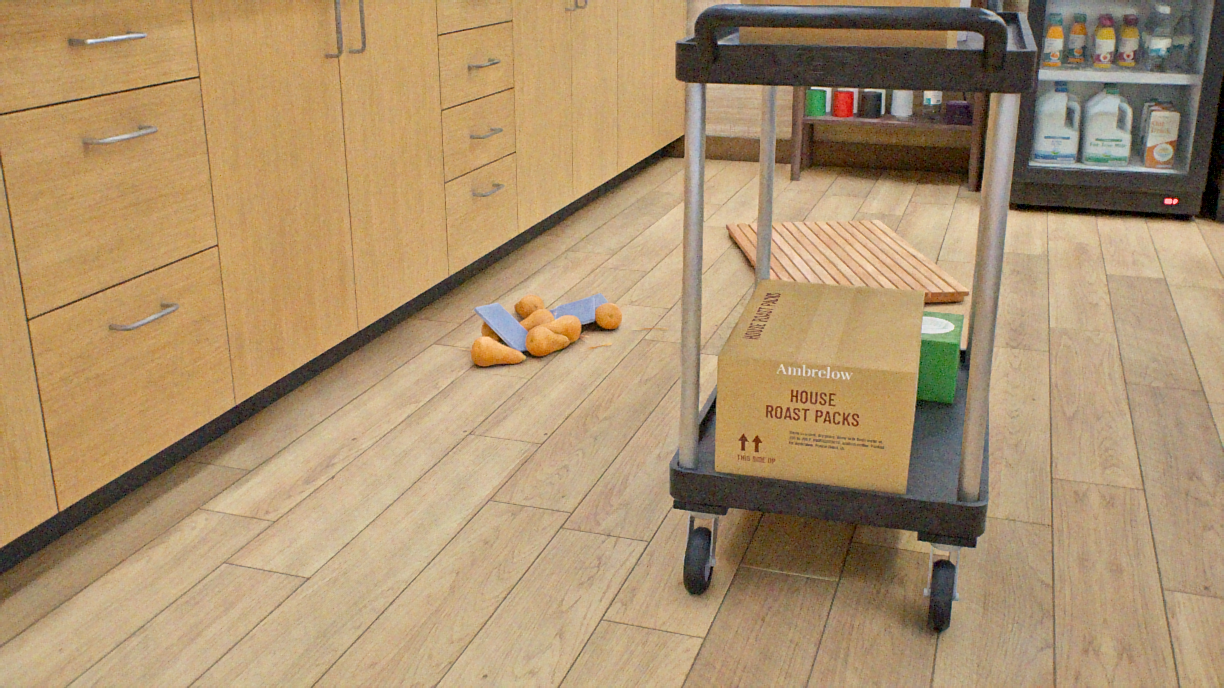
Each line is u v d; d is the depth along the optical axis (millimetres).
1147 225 4031
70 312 1860
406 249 2880
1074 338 2949
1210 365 2767
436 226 3018
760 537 2008
